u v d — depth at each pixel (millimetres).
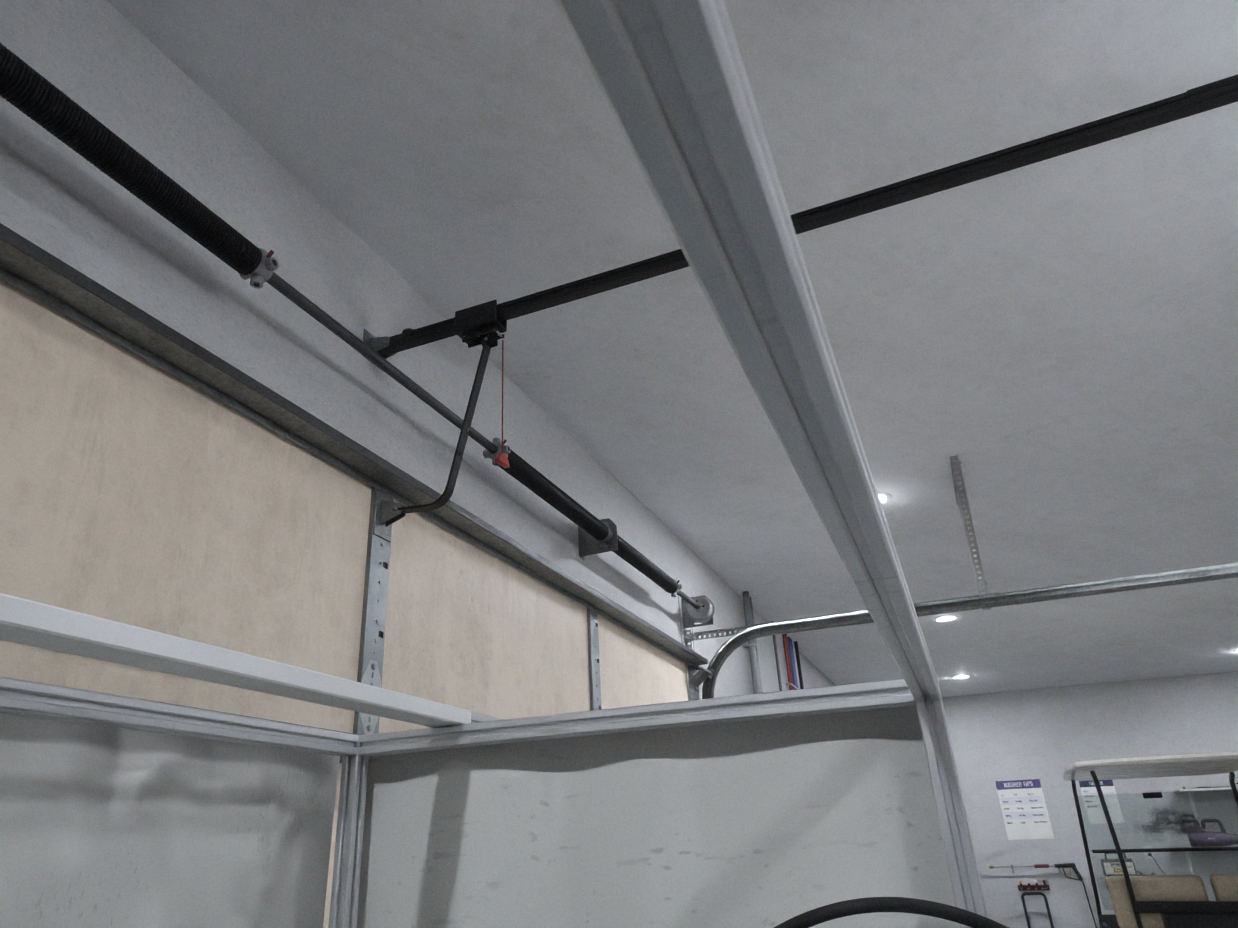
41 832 627
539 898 818
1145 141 2061
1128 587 3516
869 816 726
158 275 1612
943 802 683
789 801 756
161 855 706
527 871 830
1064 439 3556
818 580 5287
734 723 804
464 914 831
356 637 1846
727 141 146
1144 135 2044
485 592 2395
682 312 2624
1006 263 2466
